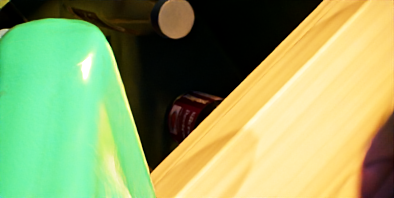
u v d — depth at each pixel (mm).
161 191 432
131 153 101
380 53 463
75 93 91
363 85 461
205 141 443
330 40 449
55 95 91
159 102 1270
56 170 83
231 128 438
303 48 456
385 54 464
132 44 1239
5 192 80
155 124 1272
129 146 100
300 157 450
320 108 451
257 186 441
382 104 468
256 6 1157
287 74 446
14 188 80
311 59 445
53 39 96
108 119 94
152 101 1265
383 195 477
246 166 436
